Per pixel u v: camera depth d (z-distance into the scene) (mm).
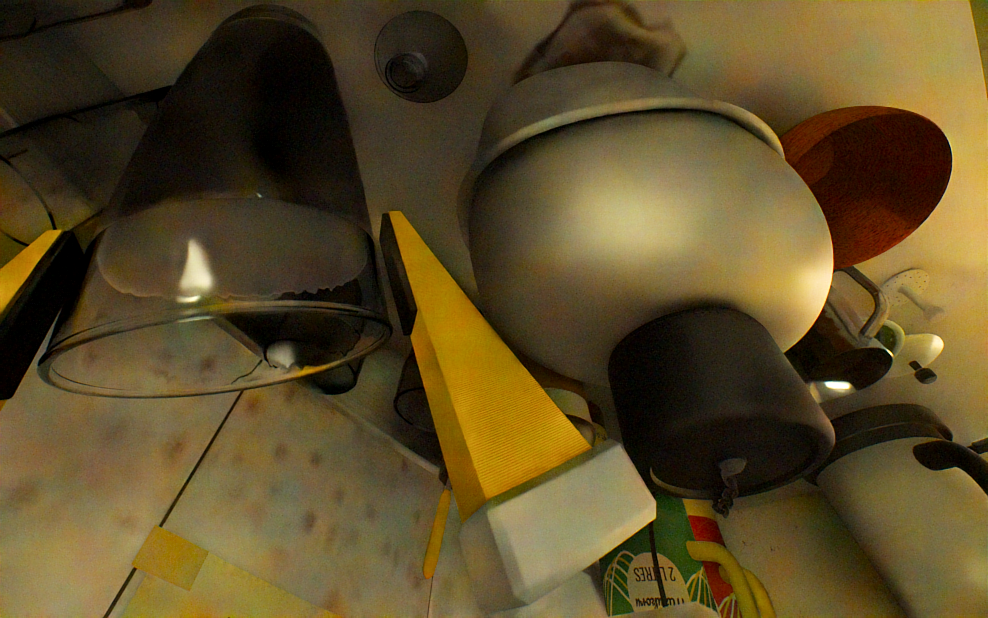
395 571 246
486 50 233
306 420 270
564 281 96
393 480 294
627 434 73
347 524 243
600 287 91
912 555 255
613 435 400
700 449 65
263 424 244
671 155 108
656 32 216
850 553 390
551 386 254
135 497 168
